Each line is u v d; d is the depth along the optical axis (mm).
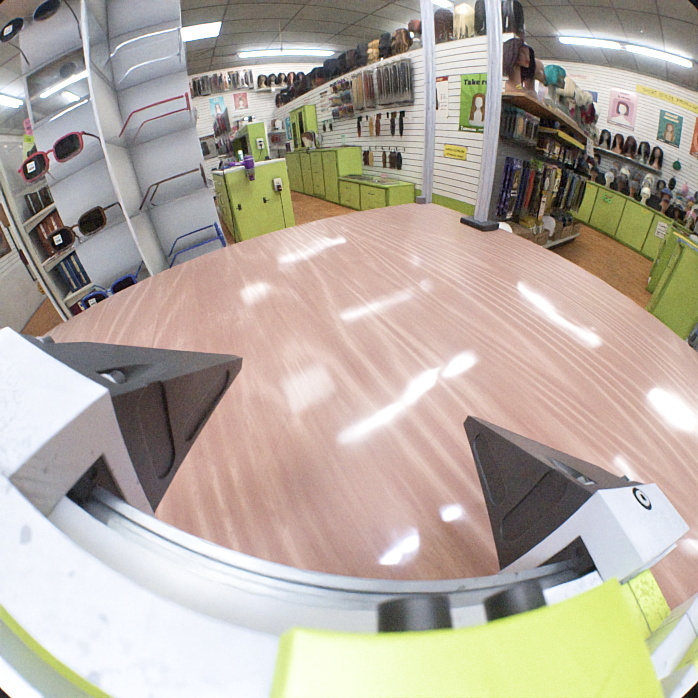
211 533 115
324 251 371
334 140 3715
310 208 3740
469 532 109
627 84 1428
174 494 130
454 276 299
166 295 322
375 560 105
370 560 105
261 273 335
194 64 3012
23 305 2240
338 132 3510
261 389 192
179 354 69
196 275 357
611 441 126
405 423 164
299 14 2060
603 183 2914
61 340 274
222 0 1253
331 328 239
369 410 174
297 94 4009
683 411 119
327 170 3562
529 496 54
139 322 279
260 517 124
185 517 120
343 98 2806
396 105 2314
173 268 396
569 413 151
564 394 164
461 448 147
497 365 193
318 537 116
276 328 245
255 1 1478
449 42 1302
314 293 286
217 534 115
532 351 201
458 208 2430
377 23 2505
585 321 226
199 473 142
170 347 236
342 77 2689
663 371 157
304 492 135
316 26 2555
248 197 2098
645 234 2440
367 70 2162
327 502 130
